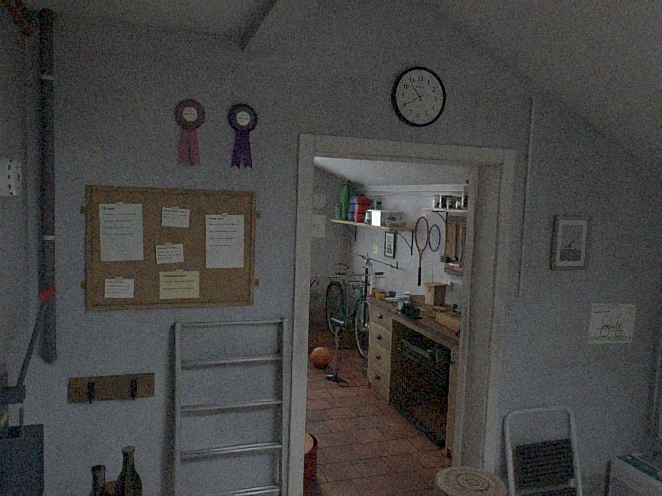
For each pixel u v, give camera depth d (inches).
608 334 111.16
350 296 287.20
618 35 77.00
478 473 94.22
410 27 90.80
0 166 58.56
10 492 59.36
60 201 76.65
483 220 103.76
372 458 148.73
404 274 226.99
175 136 80.68
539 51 89.68
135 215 79.47
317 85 86.75
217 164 83.02
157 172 80.38
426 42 92.00
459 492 87.80
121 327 80.98
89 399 77.76
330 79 87.33
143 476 84.16
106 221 78.30
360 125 89.67
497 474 105.91
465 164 102.52
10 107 65.56
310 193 87.45
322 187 281.84
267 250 86.88
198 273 83.17
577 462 107.46
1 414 59.05
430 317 168.67
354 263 282.14
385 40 89.63
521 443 107.03
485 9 85.43
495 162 98.05
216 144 82.69
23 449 59.34
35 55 73.89
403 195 225.82
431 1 90.03
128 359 81.74
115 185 78.74
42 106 73.20
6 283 64.20
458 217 186.61
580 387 110.36
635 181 109.60
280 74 84.73
